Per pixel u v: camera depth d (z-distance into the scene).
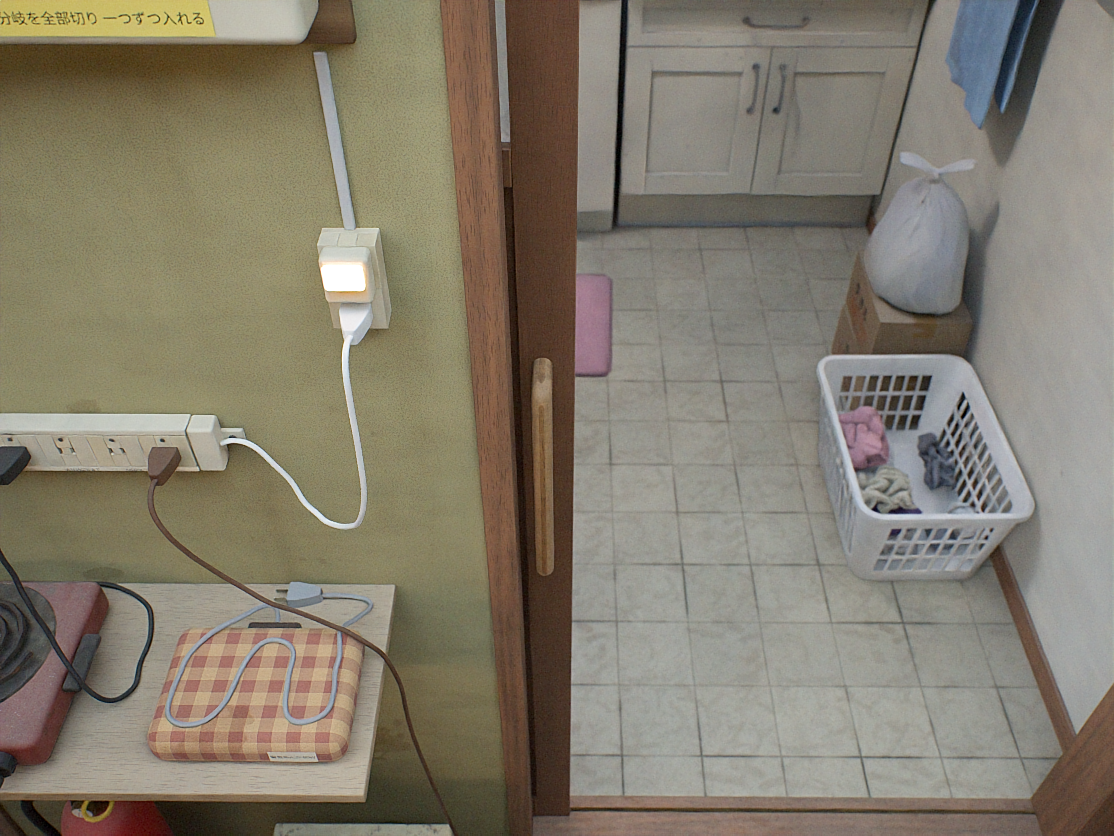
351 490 1.121
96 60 0.775
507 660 1.348
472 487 1.115
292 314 0.947
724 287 2.984
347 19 0.739
